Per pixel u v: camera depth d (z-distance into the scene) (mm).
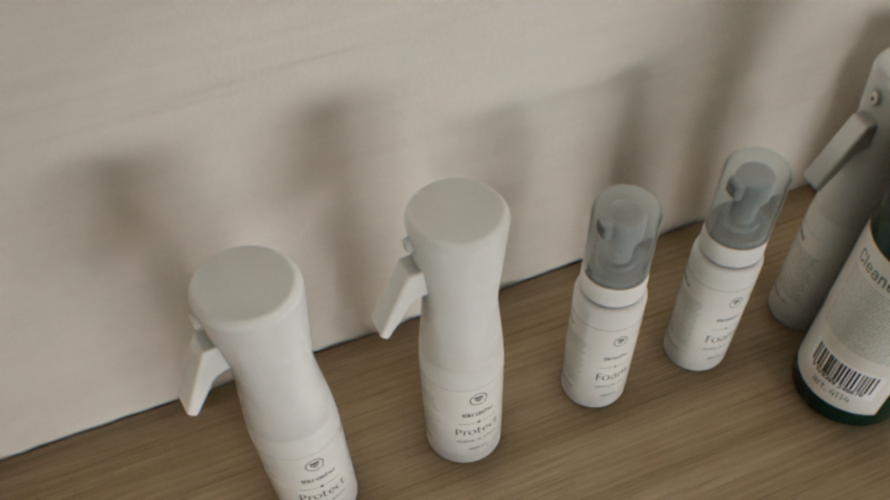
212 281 381
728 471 576
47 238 451
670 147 612
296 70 435
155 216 469
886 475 577
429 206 408
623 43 515
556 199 604
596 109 550
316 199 509
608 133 573
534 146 552
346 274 572
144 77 404
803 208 708
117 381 560
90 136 416
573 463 577
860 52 619
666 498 564
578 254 668
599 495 564
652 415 598
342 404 598
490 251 405
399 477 568
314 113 461
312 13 415
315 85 447
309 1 409
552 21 480
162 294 517
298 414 443
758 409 602
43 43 372
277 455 469
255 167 472
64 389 545
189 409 421
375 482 566
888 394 556
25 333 495
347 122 475
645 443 586
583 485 568
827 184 547
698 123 604
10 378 518
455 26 455
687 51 544
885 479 575
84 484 561
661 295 656
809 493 568
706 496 565
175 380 583
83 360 532
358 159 499
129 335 532
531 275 663
